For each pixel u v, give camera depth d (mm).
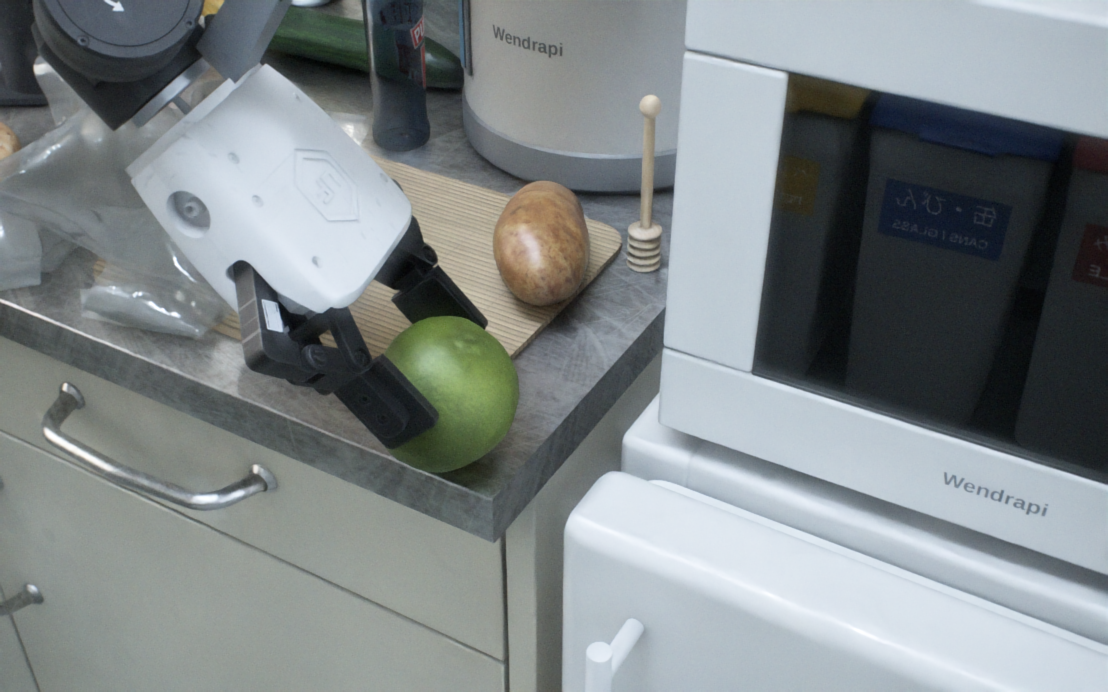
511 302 732
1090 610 557
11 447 921
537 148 828
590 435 697
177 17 470
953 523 597
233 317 718
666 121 811
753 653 584
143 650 993
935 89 470
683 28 776
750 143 520
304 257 531
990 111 465
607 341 710
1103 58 436
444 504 629
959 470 557
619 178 827
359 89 968
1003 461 544
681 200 551
